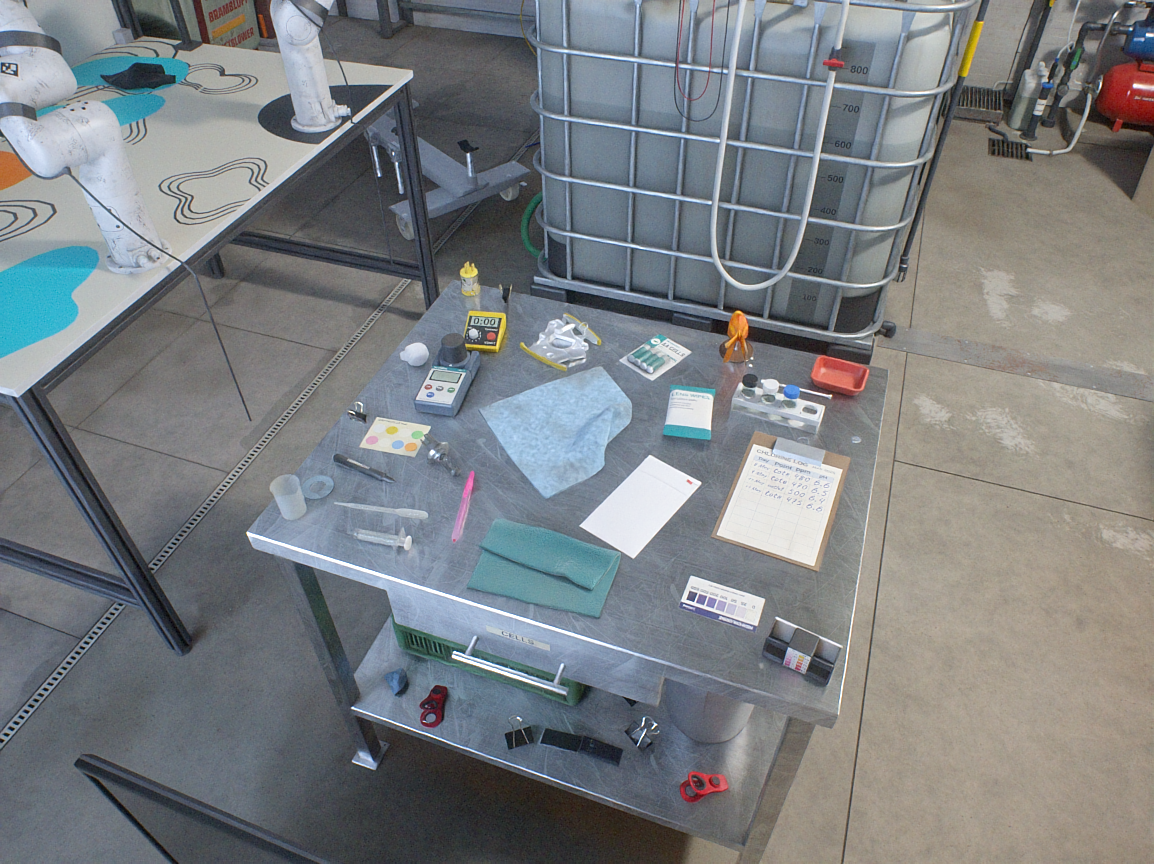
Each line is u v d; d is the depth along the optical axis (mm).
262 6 3460
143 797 1191
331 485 1347
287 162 1992
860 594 2148
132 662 2022
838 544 1258
